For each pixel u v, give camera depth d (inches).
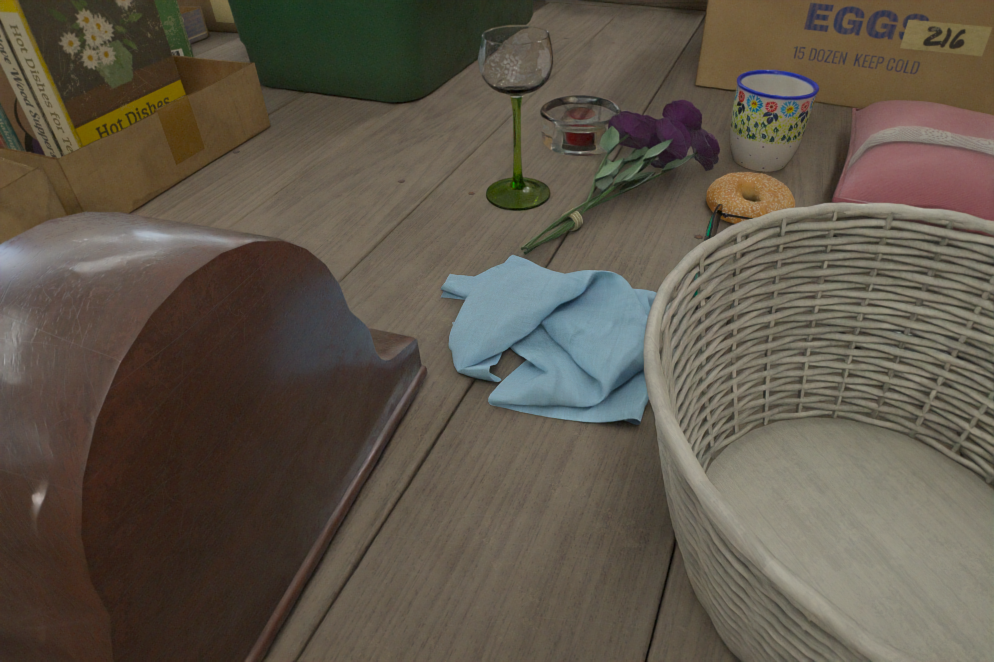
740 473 15.53
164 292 8.55
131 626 8.82
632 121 26.14
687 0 49.98
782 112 26.00
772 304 15.24
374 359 15.09
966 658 11.91
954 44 30.08
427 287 22.18
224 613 10.98
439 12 34.62
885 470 15.46
